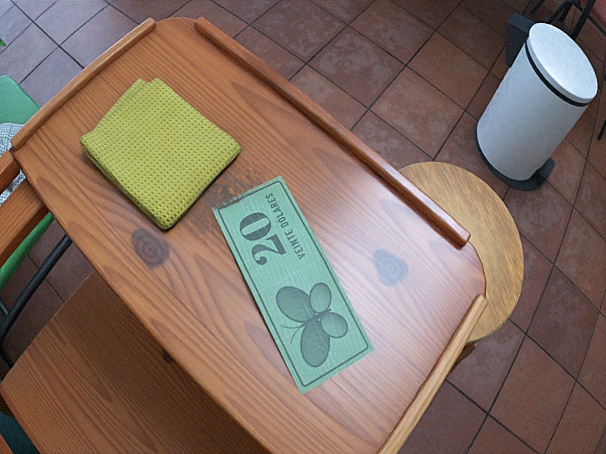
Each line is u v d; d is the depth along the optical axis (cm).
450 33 167.0
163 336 34.1
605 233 140.3
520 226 135.8
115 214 37.5
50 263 69.7
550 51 108.2
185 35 46.3
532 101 115.1
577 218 140.7
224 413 52.9
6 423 75.6
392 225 40.3
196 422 51.9
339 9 163.4
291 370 34.2
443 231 40.7
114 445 49.1
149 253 36.6
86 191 37.9
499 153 136.3
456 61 160.8
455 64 160.1
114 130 39.2
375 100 147.3
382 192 41.5
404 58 157.2
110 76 43.2
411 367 35.5
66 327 54.0
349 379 34.6
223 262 37.1
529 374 116.8
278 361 34.5
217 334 34.7
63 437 48.1
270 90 44.5
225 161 39.5
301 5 161.7
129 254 36.3
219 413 52.8
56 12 149.8
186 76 44.1
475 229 77.4
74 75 138.0
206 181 38.5
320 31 157.1
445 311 37.7
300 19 158.5
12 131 73.6
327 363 34.8
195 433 51.4
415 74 154.7
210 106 43.0
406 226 40.5
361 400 34.0
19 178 69.7
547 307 125.8
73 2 152.6
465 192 80.2
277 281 36.5
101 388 51.7
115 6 152.7
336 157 42.4
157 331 34.2
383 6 167.6
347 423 33.2
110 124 39.4
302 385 33.9
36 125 39.2
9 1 152.7
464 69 159.7
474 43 167.0
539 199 141.1
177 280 36.0
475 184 81.2
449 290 38.5
